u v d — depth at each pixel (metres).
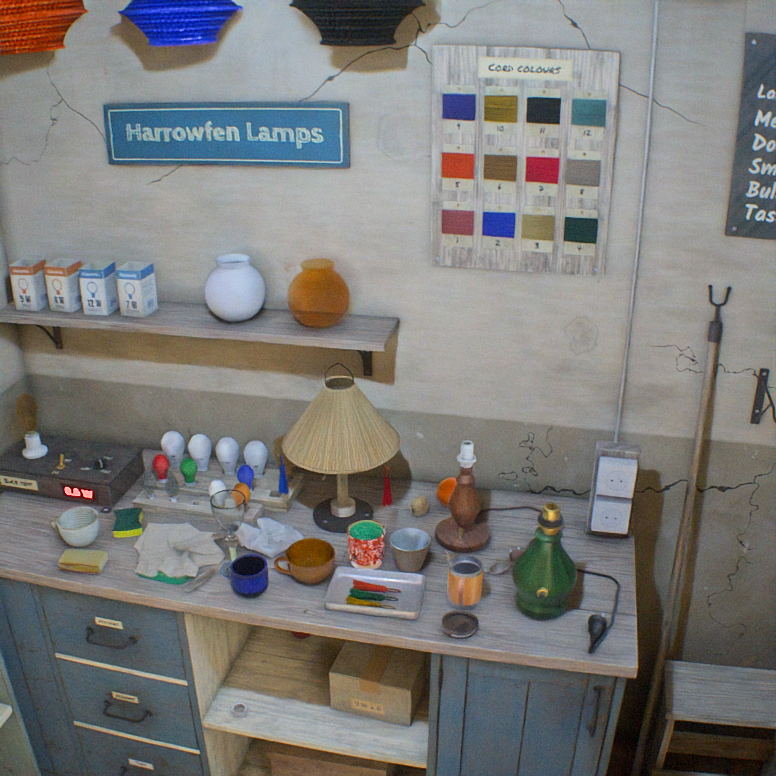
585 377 2.074
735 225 1.824
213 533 2.049
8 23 1.709
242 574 1.909
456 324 2.096
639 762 2.333
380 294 2.110
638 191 1.859
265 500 2.168
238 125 1.995
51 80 2.069
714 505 2.132
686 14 1.675
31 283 2.184
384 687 1.992
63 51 2.029
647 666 2.392
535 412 2.144
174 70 1.988
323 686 2.155
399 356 2.168
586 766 1.811
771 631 2.247
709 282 1.903
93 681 2.074
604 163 1.840
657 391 2.044
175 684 2.001
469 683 1.791
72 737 2.202
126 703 2.079
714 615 2.268
